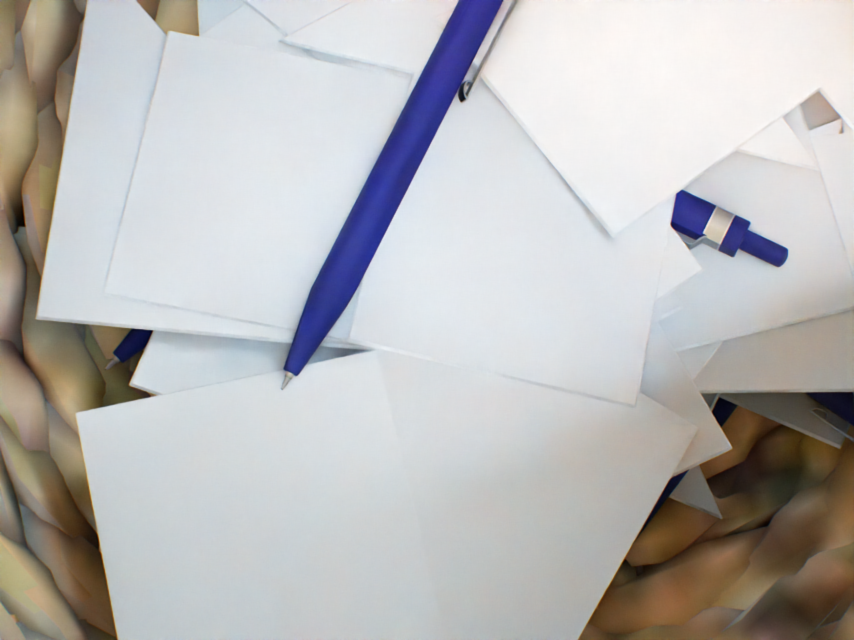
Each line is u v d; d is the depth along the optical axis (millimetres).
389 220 381
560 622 367
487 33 398
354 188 394
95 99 399
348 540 368
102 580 386
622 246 393
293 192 392
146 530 364
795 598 417
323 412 376
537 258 390
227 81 399
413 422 377
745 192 412
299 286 386
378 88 401
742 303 402
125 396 418
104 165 393
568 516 374
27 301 410
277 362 387
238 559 364
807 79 410
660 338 400
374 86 401
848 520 425
